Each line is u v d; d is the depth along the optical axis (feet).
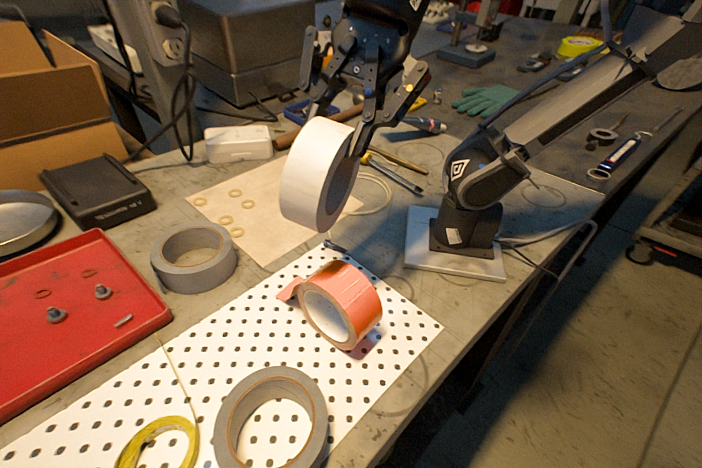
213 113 3.147
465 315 1.751
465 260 1.956
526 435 4.259
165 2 2.180
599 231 5.653
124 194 2.092
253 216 2.213
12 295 1.775
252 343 1.611
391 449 3.524
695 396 4.717
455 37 4.138
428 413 3.897
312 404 1.288
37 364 1.545
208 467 1.295
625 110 3.292
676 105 3.332
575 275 5.949
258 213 2.235
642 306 5.583
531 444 4.201
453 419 4.321
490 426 4.295
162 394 1.460
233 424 1.285
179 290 1.777
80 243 1.978
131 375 1.513
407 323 1.703
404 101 1.156
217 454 1.185
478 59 3.935
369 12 1.157
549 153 2.814
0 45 2.784
